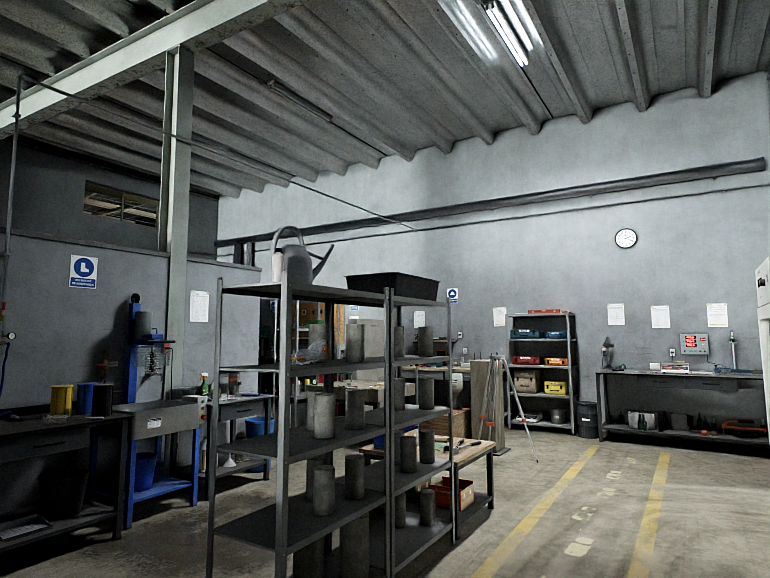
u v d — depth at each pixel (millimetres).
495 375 5212
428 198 8702
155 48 5111
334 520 2210
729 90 6515
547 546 3176
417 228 8762
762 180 6242
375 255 9177
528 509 3848
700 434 5879
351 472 2496
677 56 6042
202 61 5961
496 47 5810
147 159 9347
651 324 6726
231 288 2288
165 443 4046
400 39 5518
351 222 9290
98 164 9226
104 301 4025
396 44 5484
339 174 9670
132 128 7595
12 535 2941
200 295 4812
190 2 4821
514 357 7296
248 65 6204
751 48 5895
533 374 7087
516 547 3160
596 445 6092
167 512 3816
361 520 2456
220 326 2190
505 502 4008
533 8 4820
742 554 3081
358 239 9414
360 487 2498
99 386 3378
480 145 8277
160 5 4765
